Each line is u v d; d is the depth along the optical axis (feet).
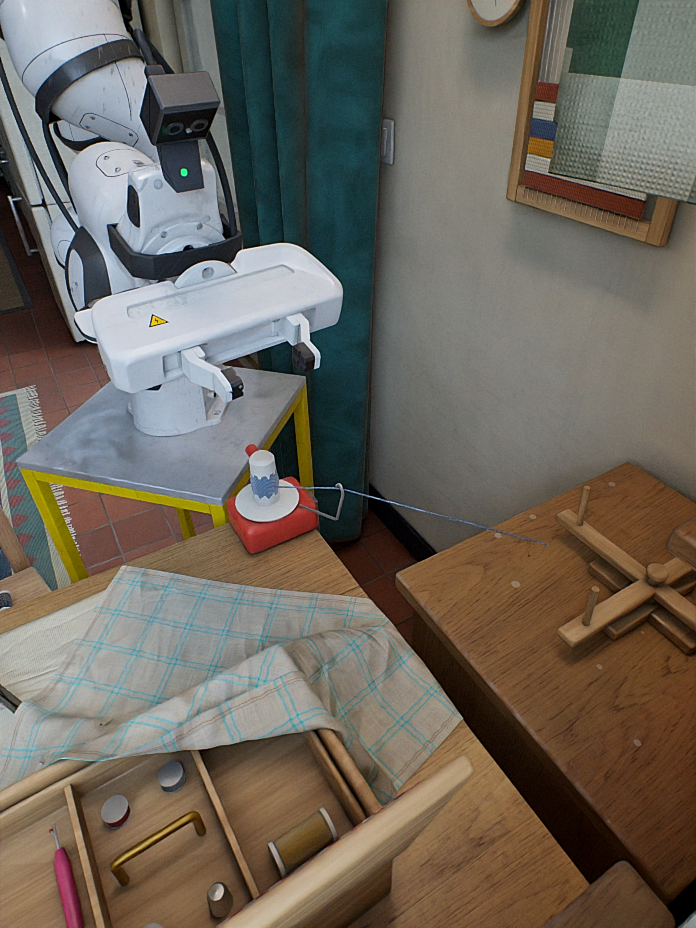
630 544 2.686
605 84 0.546
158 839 1.413
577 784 1.871
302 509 2.669
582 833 2.048
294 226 3.948
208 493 2.970
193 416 3.375
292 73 3.443
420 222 4.202
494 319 3.857
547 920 1.594
